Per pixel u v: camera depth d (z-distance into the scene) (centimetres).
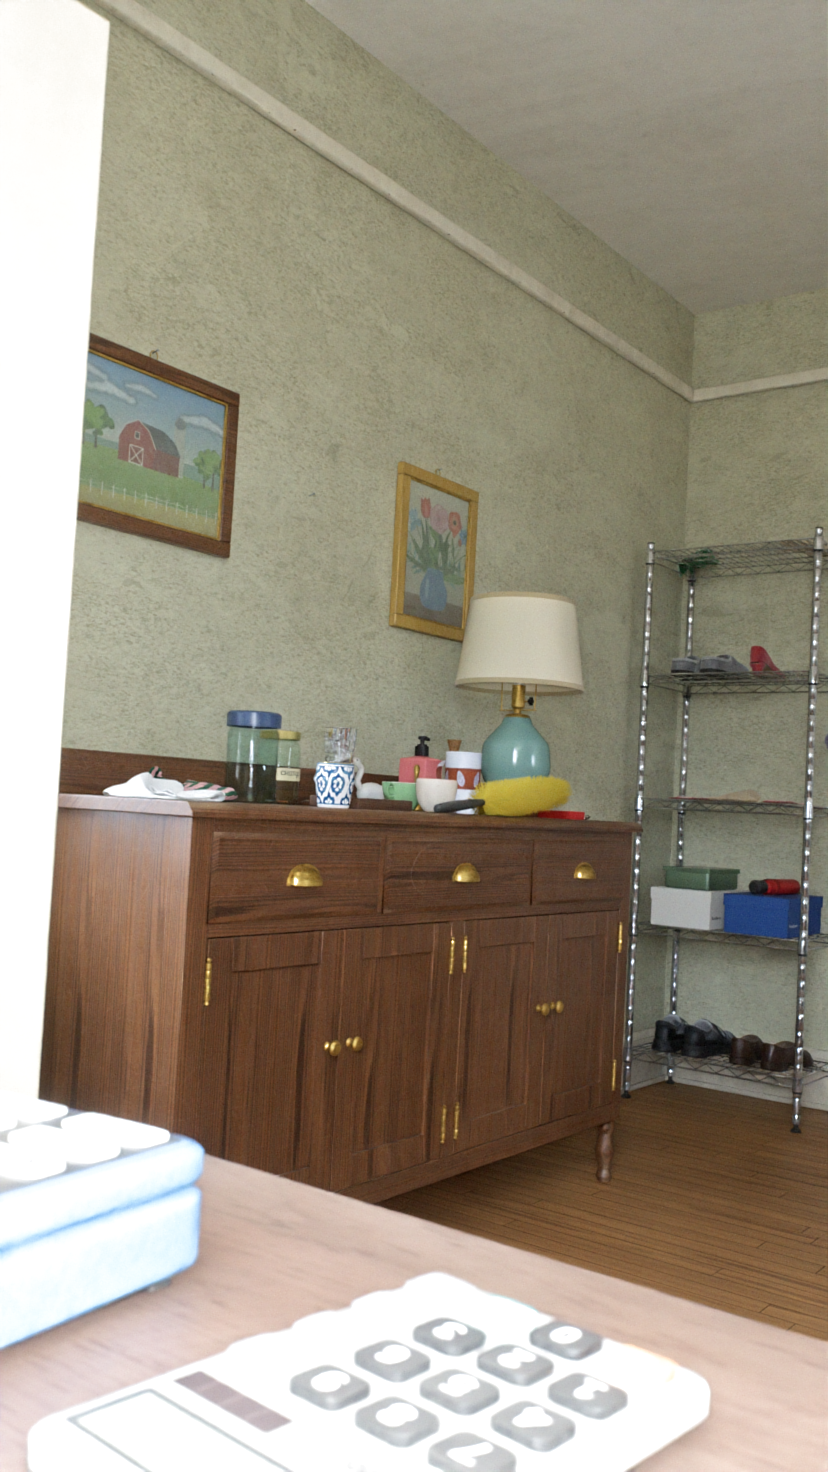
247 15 275.2
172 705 260.7
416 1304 36.5
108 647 247.3
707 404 452.0
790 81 311.1
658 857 440.3
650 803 411.9
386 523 316.4
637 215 384.5
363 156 307.3
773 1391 35.9
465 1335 34.6
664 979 445.4
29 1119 43.5
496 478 355.8
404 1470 27.9
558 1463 28.7
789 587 428.8
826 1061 408.1
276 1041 217.5
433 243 330.6
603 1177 313.7
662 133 337.8
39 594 63.9
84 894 216.3
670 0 282.8
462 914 260.5
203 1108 203.1
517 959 278.9
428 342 329.4
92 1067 211.9
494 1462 27.9
